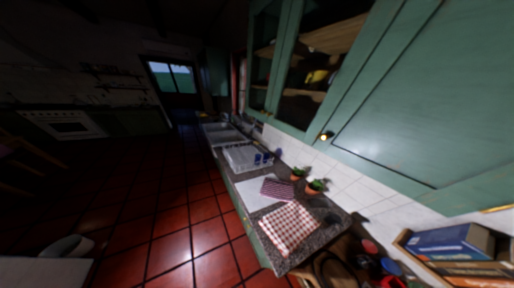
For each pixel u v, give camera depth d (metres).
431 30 0.218
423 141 0.260
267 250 0.565
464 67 0.202
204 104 3.651
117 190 1.638
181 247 1.146
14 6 1.685
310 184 0.883
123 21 2.110
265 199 0.814
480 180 0.213
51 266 0.773
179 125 4.057
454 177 0.239
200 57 1.981
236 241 1.226
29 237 1.118
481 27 0.183
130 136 3.001
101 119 2.534
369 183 0.627
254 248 1.071
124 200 1.520
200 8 1.548
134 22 2.161
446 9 0.201
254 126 1.705
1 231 1.143
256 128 1.714
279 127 0.671
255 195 0.836
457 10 0.194
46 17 1.824
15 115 2.043
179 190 1.722
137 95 2.875
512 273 0.303
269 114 0.678
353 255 0.687
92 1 1.618
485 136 0.202
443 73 0.219
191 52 2.732
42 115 2.159
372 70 0.292
